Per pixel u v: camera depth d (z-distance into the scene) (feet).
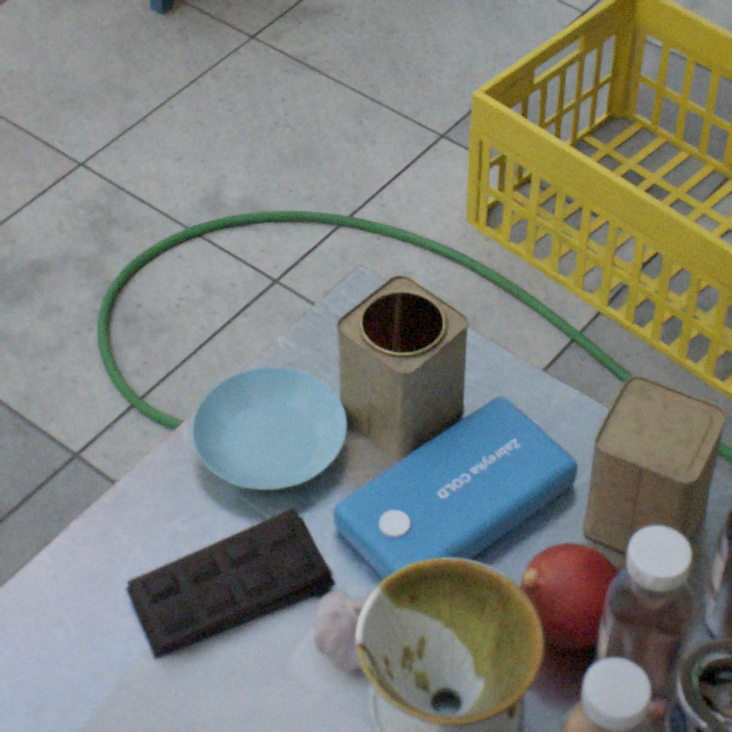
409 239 8.450
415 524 4.128
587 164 7.647
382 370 4.196
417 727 3.817
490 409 4.375
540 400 4.521
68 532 4.232
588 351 7.947
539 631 3.677
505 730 3.813
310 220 8.561
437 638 3.846
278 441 4.410
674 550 3.553
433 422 4.377
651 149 8.937
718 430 4.025
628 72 8.909
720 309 7.516
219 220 8.525
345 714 3.883
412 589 3.799
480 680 3.816
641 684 3.337
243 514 4.267
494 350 4.643
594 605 3.849
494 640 3.795
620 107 9.064
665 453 3.974
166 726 3.864
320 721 3.871
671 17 8.479
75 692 3.925
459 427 4.335
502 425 4.339
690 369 7.878
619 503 4.071
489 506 4.164
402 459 4.278
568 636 3.866
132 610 4.076
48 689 3.931
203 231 8.502
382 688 3.582
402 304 4.445
